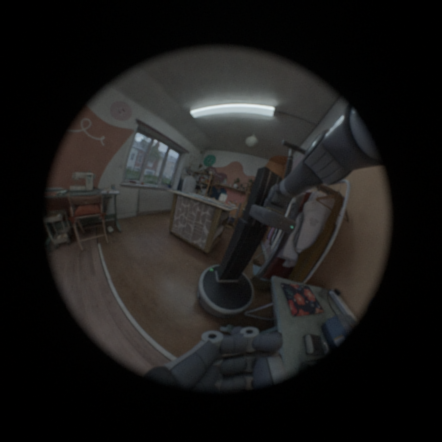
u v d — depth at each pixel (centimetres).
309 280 44.2
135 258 80.5
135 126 75.6
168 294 61.8
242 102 72.2
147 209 199.2
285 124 83.2
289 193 28.2
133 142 103.1
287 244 53.1
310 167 11.5
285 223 37.9
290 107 45.1
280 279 33.8
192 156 282.0
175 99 70.5
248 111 85.9
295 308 15.9
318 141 6.0
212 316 53.3
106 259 50.9
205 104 89.4
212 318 51.2
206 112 108.4
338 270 21.5
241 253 65.8
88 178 37.7
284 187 29.1
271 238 95.9
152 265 85.7
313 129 54.7
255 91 43.6
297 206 61.8
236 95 59.9
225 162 307.2
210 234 132.0
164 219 222.5
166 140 166.1
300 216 47.0
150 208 207.6
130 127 68.7
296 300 19.3
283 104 46.5
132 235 113.9
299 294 22.0
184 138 206.5
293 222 39.3
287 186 26.5
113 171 87.3
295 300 19.4
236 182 307.8
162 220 212.6
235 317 54.8
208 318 50.5
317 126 43.6
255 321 49.8
